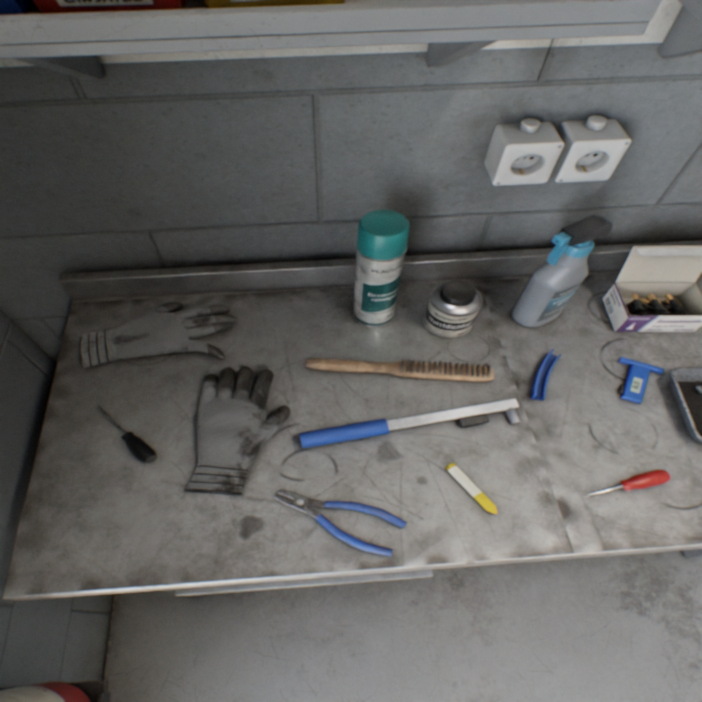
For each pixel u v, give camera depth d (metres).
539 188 0.836
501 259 0.932
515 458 0.773
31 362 1.117
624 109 0.715
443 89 0.669
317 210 0.845
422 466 0.766
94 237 0.864
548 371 0.851
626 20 0.417
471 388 0.841
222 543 0.704
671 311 0.902
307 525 0.718
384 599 1.411
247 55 0.612
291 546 0.702
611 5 0.406
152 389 0.842
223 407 0.792
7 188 0.761
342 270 0.928
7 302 1.006
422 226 0.896
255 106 0.672
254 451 0.758
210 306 0.911
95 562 0.691
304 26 0.403
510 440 0.789
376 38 0.415
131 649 1.345
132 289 0.934
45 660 1.061
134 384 0.848
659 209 0.900
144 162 0.737
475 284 0.969
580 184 0.834
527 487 0.747
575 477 0.755
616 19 0.415
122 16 0.389
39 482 0.754
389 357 0.876
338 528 0.707
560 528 0.714
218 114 0.678
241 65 0.622
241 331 0.908
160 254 0.913
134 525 0.718
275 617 1.387
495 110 0.702
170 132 0.697
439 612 1.392
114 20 0.390
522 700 1.280
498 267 0.953
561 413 0.815
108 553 0.697
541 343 0.892
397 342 0.894
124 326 0.887
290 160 0.752
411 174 0.791
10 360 1.039
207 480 0.736
